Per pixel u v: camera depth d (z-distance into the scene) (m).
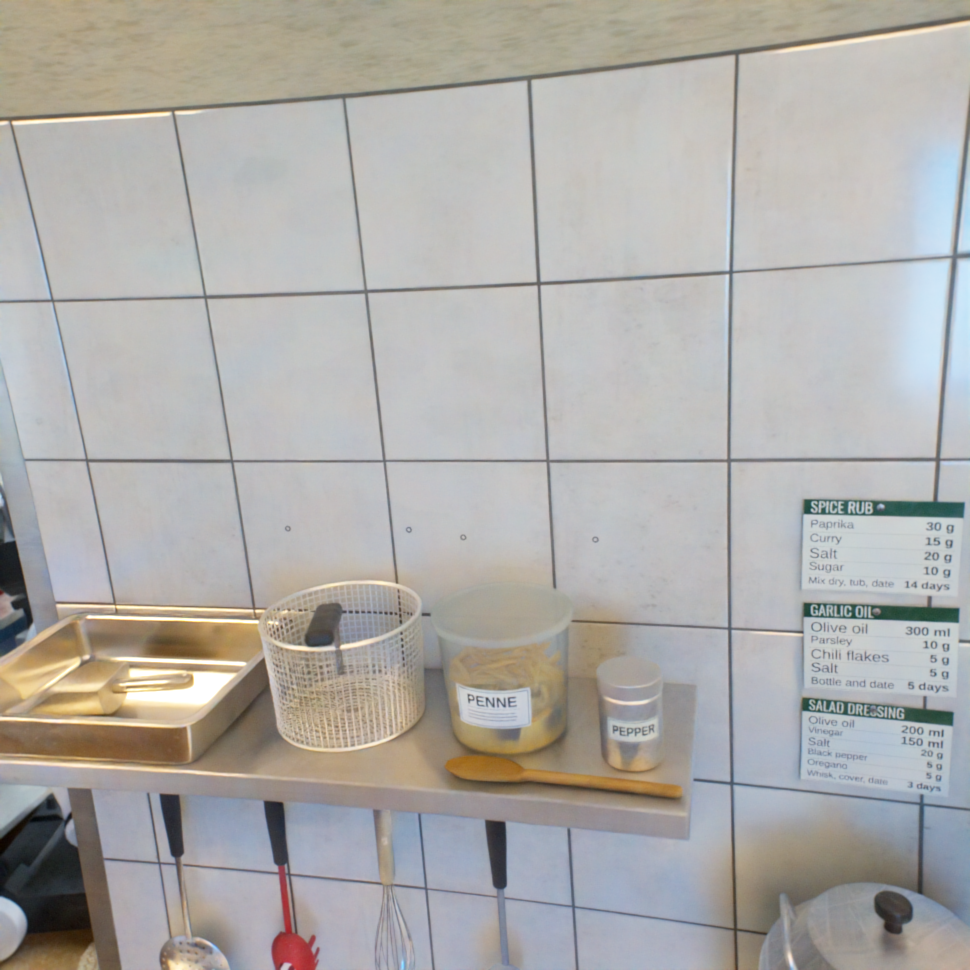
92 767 1.104
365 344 1.146
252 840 1.409
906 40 0.931
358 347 1.149
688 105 0.989
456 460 1.163
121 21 1.110
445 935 1.373
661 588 1.146
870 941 1.005
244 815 1.399
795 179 0.985
